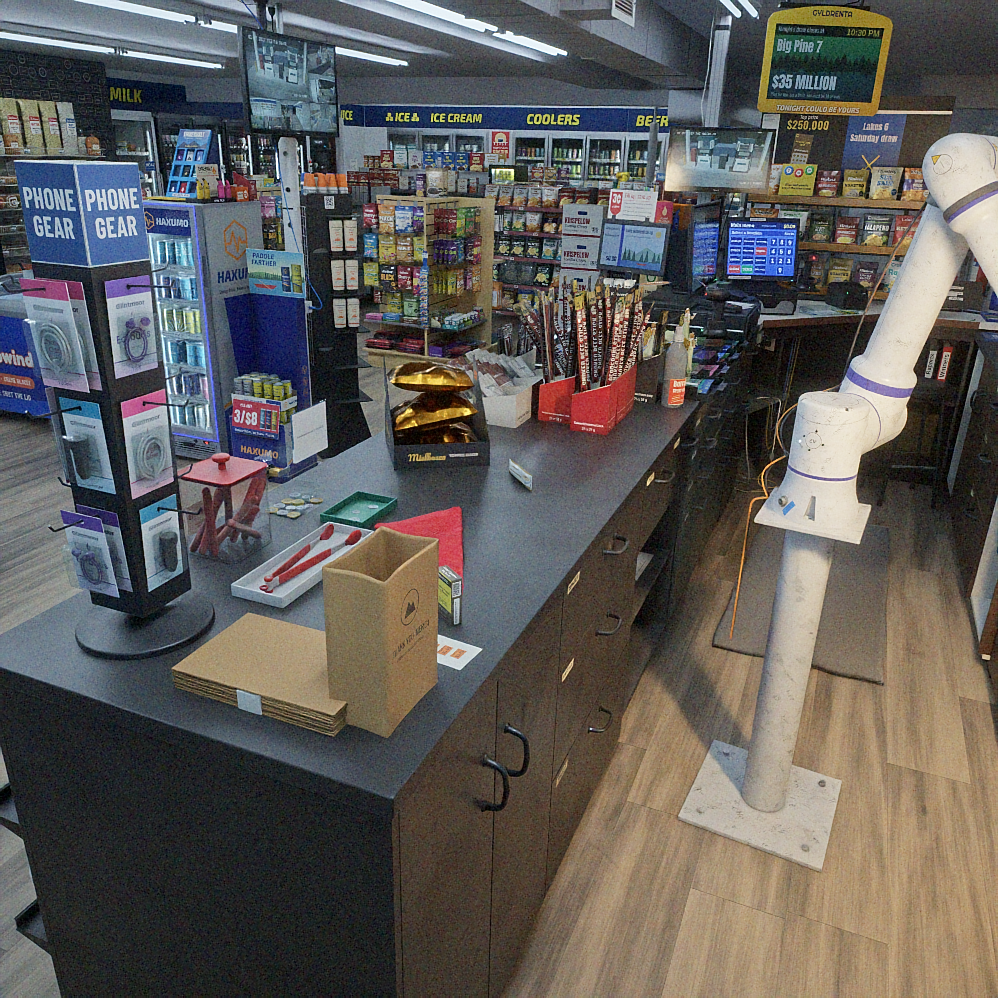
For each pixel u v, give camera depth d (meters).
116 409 1.209
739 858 2.220
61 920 1.513
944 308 4.720
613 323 2.326
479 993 1.604
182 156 4.602
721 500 4.017
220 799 1.212
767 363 4.797
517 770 1.503
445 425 2.158
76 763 1.324
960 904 2.102
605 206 8.037
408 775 1.092
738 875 2.167
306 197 4.424
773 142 4.278
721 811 2.360
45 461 4.805
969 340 4.463
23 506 4.210
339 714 1.167
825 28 3.964
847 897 2.112
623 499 1.989
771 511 2.072
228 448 4.791
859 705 2.861
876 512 4.447
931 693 2.938
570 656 1.816
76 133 8.429
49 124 8.135
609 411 2.428
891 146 4.826
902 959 1.952
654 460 2.252
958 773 2.555
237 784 1.186
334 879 1.174
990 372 3.808
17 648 1.338
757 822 2.325
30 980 1.843
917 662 3.118
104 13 5.432
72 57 8.422
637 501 2.190
